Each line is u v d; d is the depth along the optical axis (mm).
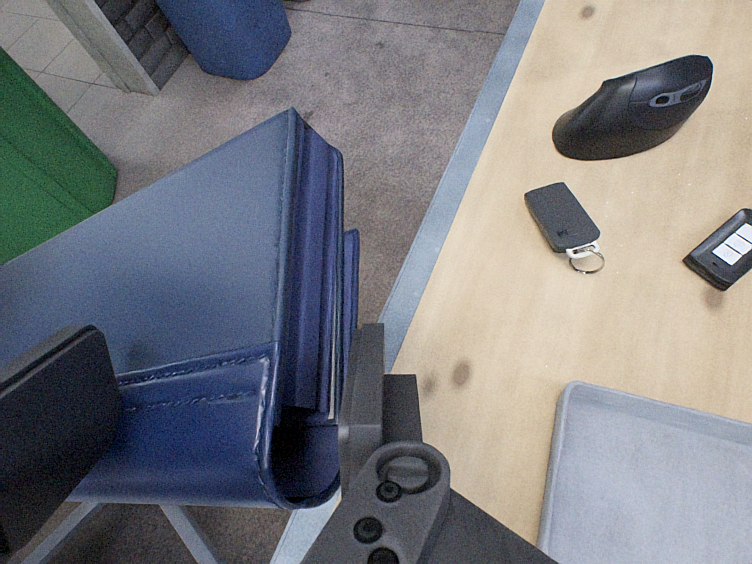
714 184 365
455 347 343
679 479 278
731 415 292
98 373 107
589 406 304
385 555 51
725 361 307
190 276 122
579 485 286
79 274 162
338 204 132
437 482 61
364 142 1402
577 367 321
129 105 1685
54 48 1947
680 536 266
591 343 327
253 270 108
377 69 1539
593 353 323
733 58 418
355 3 1723
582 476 288
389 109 1446
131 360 124
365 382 80
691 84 354
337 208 131
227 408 94
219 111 1583
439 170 1304
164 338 119
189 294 120
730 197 358
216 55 1557
